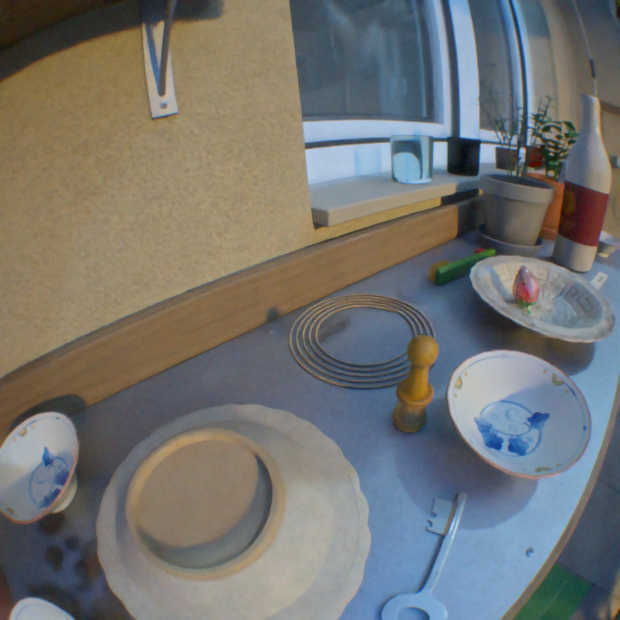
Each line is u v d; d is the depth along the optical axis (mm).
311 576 111
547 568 87
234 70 213
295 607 99
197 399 233
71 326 223
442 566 108
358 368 248
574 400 146
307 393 230
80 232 200
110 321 246
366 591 107
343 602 101
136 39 150
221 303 276
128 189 211
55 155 160
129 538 113
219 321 282
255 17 193
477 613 81
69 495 144
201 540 114
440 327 282
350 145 472
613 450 722
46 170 160
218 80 211
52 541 112
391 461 173
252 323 307
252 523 123
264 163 275
